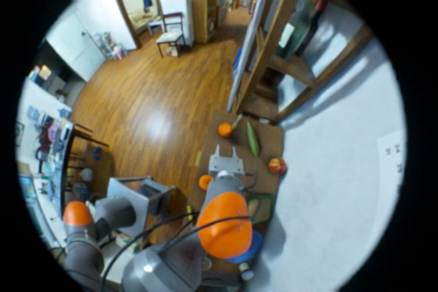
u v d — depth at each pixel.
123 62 1.874
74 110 1.502
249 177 0.468
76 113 1.475
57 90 1.389
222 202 0.217
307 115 0.369
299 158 0.381
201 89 1.598
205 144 0.503
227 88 1.619
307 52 0.332
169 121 1.443
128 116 1.454
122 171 1.231
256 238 0.370
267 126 0.537
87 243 0.103
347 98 0.159
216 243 0.149
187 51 1.899
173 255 0.129
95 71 1.884
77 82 1.836
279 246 0.273
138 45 1.904
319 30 0.194
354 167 0.125
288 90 0.549
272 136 0.524
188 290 0.074
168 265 0.102
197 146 1.364
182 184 1.237
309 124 0.352
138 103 1.518
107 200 0.468
